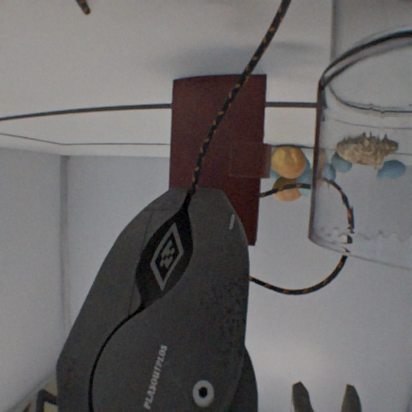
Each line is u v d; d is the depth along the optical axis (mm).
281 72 193
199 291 92
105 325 87
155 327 85
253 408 77
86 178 1082
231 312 86
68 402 70
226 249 105
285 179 637
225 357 76
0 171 816
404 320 782
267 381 939
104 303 93
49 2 116
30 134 539
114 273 102
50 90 254
